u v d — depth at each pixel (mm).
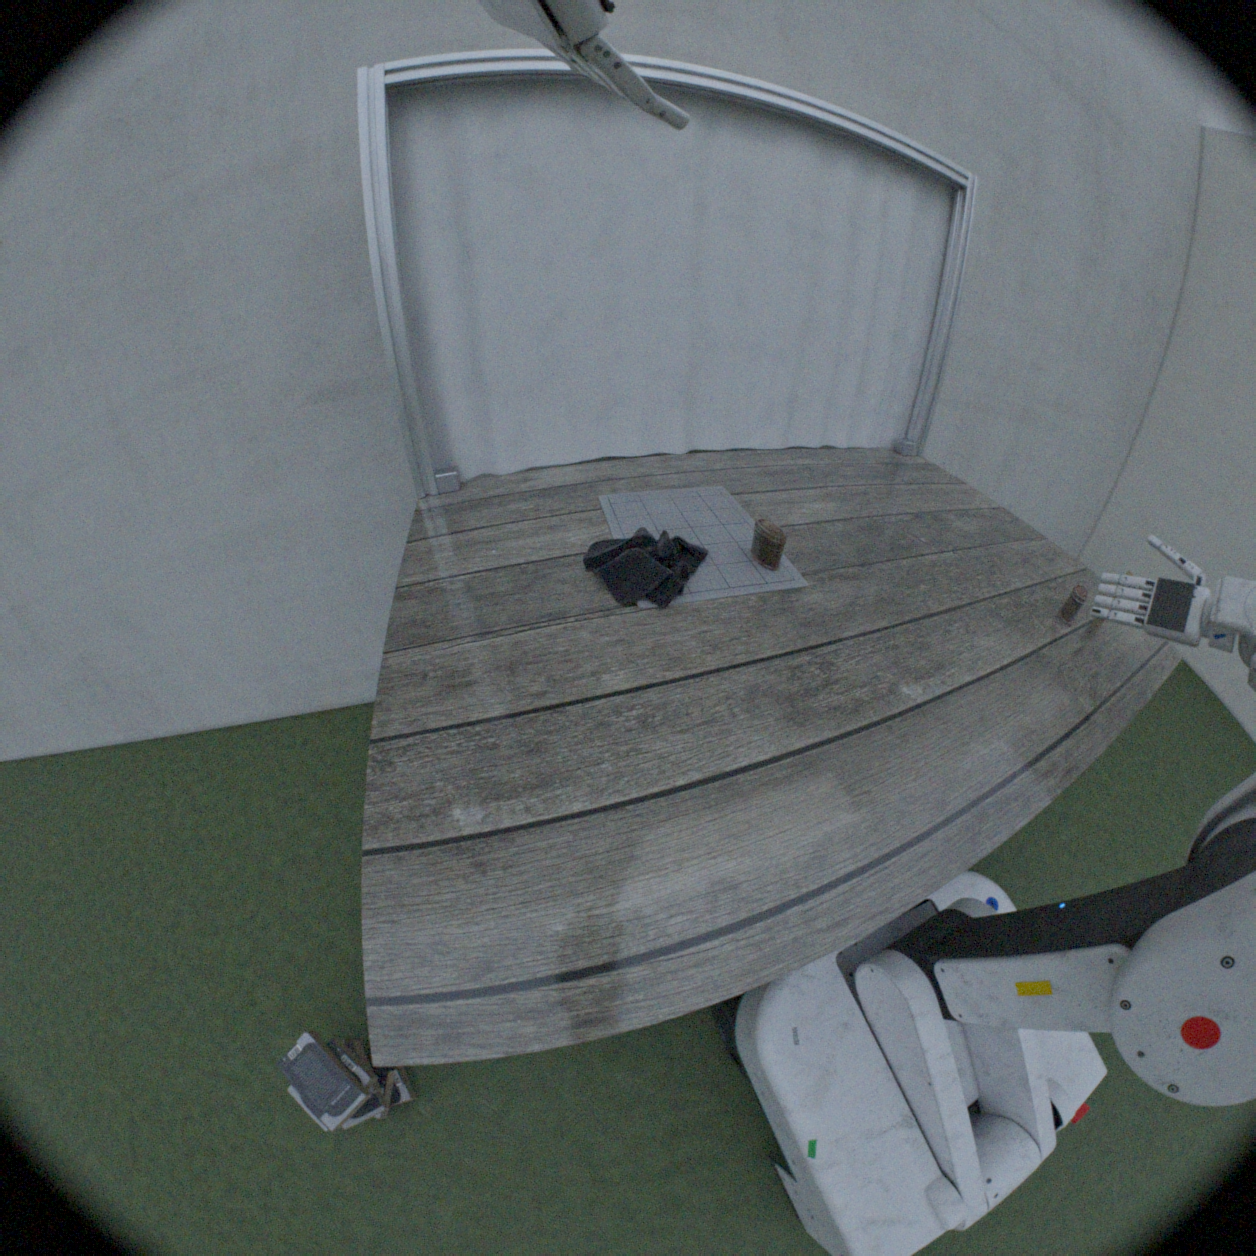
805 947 240
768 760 354
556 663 436
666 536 568
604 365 731
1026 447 1347
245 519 814
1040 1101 244
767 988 491
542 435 778
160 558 765
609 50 91
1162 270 775
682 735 374
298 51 217
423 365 624
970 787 320
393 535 984
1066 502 1684
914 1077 324
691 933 253
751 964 235
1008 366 1072
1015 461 1384
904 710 389
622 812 321
